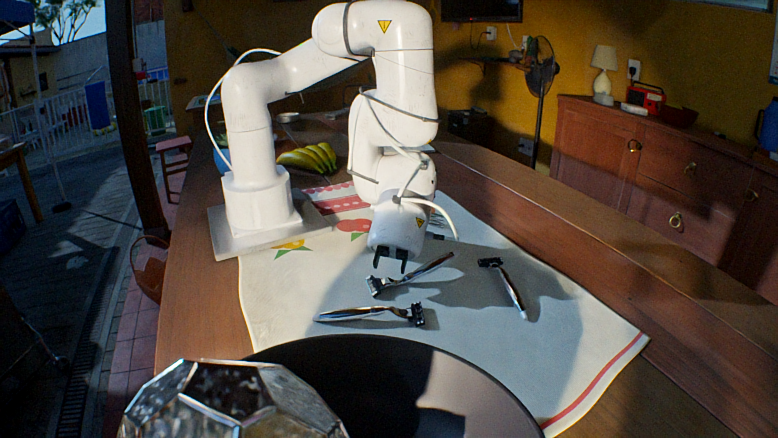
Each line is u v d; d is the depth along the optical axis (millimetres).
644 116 1465
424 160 498
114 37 1453
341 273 520
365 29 425
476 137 3019
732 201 1027
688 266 491
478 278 504
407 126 460
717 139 1181
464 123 2923
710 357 309
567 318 416
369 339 298
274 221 611
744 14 958
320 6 3946
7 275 1540
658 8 1412
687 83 1405
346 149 1084
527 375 342
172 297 455
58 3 6960
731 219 1041
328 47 446
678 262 505
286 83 600
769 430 190
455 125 3064
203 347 376
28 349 851
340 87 4519
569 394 310
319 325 422
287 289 484
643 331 376
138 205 1904
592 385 315
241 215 591
